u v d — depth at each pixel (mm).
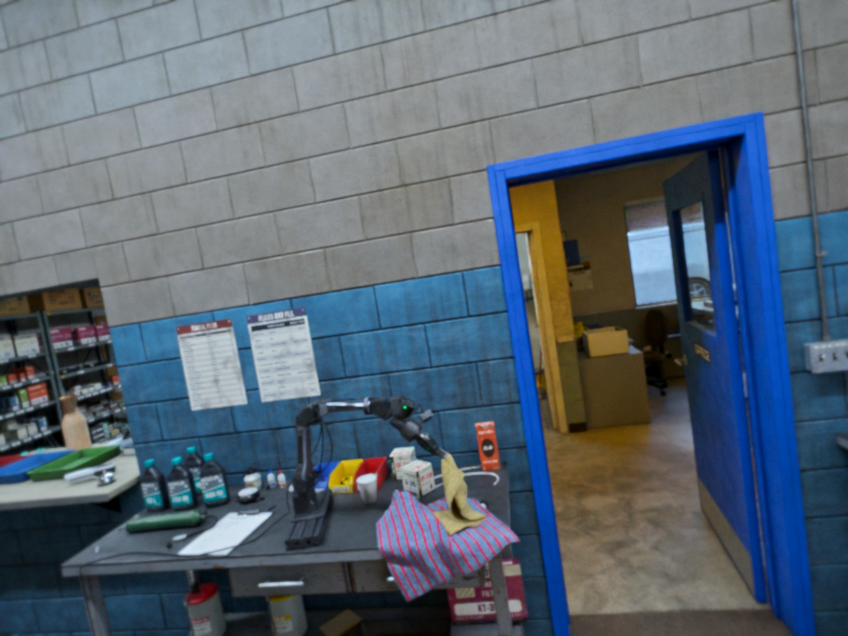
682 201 2585
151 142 2305
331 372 2271
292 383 2308
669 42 1896
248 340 2325
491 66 2015
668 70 1906
